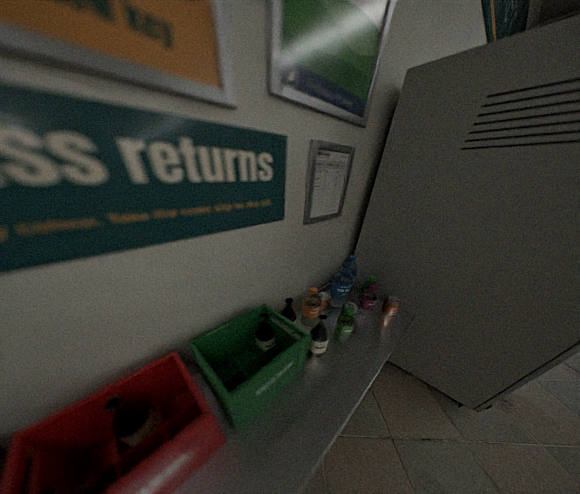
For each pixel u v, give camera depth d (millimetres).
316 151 588
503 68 524
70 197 293
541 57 481
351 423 946
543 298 638
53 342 361
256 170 487
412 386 1114
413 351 1057
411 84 660
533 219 588
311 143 570
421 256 845
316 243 851
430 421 955
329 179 707
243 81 384
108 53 259
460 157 646
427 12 673
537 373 725
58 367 384
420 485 757
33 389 372
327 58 484
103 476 379
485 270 713
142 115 306
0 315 300
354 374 641
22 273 296
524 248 624
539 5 1604
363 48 547
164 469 336
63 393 412
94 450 450
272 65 396
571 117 483
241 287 646
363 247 1025
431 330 942
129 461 411
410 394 1073
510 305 702
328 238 905
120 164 314
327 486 753
